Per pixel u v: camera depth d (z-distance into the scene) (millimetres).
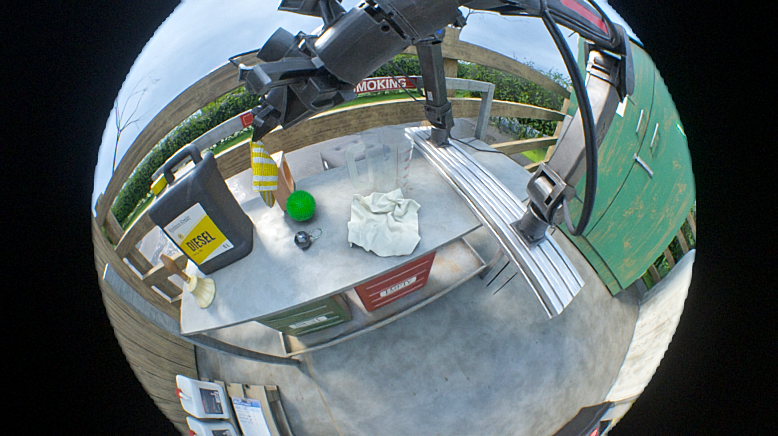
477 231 1336
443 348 799
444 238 374
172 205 165
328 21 82
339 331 780
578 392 348
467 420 487
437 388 647
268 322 512
